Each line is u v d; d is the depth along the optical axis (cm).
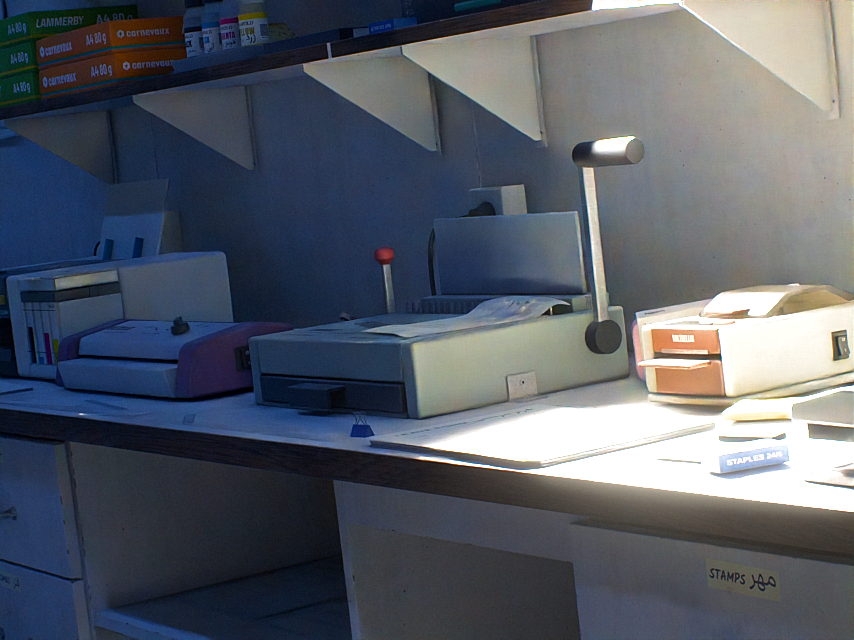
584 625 182.3
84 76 339.2
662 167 258.1
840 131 231.8
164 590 284.0
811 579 157.2
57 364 300.4
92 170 384.8
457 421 215.1
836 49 230.5
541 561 232.3
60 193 411.1
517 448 192.3
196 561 286.7
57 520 278.6
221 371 267.7
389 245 313.1
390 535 221.1
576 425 202.7
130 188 350.5
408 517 207.7
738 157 246.4
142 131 376.9
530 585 231.5
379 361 230.0
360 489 214.8
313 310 334.7
